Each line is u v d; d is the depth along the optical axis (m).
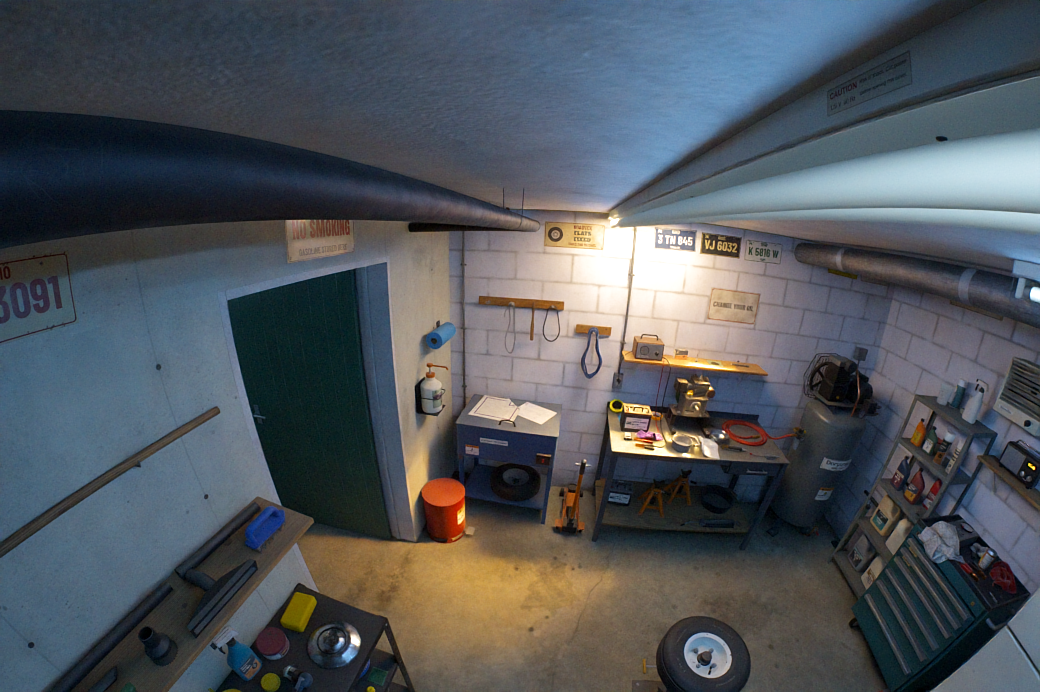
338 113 0.341
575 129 0.422
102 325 0.521
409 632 1.756
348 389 2.027
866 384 1.774
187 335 0.751
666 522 2.375
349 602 1.908
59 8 0.057
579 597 2.009
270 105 0.282
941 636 0.660
